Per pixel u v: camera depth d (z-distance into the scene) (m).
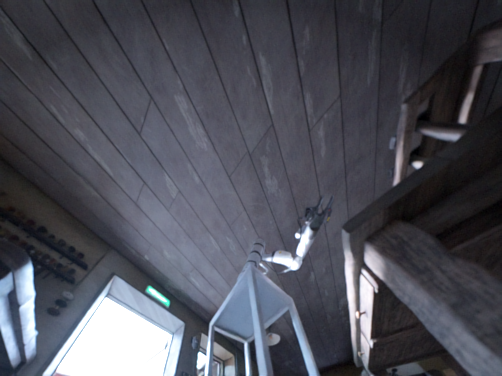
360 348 0.975
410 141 0.559
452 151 0.345
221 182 1.332
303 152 1.202
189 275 2.040
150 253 1.806
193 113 1.057
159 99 1.013
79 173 1.279
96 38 0.861
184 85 0.975
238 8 0.806
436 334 0.330
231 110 1.049
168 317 2.187
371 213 0.426
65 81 0.960
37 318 1.082
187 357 2.129
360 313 0.648
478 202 0.338
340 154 1.213
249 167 1.263
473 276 0.282
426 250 0.346
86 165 1.243
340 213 1.519
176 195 1.403
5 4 0.793
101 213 1.496
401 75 0.957
